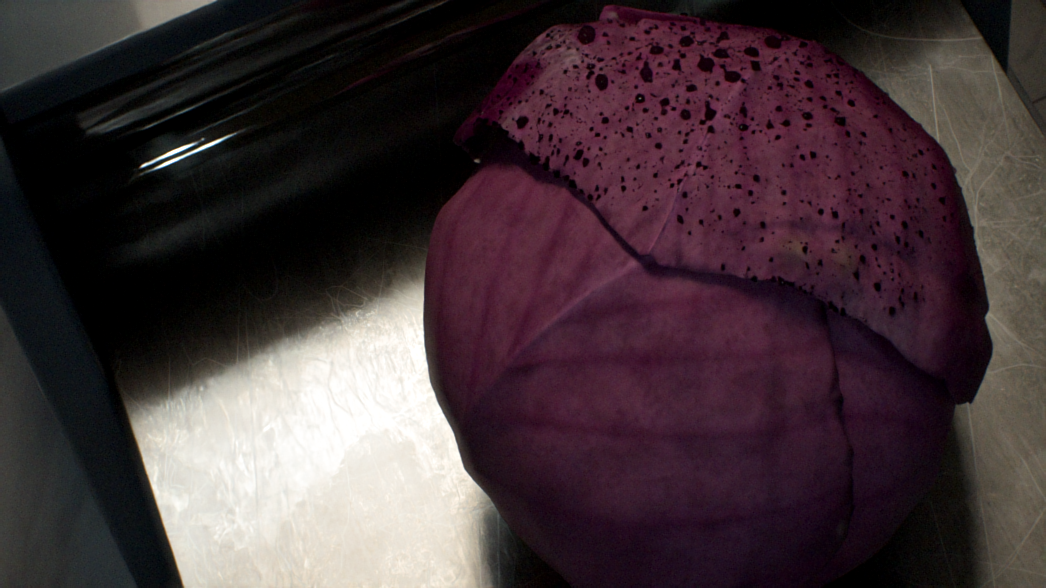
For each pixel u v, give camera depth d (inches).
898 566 24.85
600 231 20.91
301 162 28.30
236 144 28.84
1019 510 25.07
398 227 27.68
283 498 25.92
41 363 26.11
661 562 21.13
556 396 20.97
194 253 27.74
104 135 27.16
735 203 20.53
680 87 21.44
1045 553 24.79
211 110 28.78
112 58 24.43
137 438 26.48
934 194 21.68
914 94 28.05
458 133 22.92
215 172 28.33
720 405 20.40
